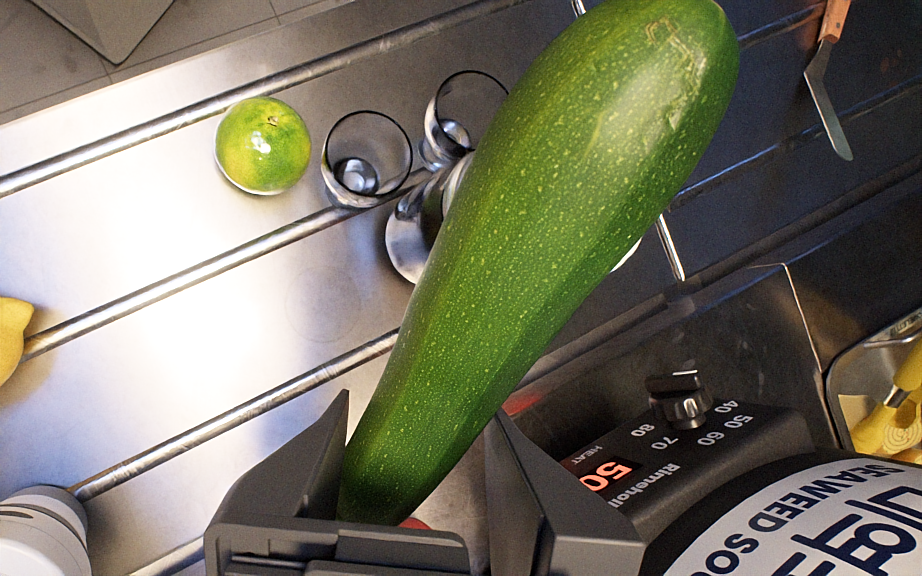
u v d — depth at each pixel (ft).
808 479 0.843
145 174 1.235
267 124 1.108
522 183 0.428
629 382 1.341
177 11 3.843
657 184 0.408
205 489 1.289
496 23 1.417
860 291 1.505
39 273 1.192
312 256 1.328
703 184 1.571
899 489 0.762
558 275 0.448
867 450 1.639
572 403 1.307
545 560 0.420
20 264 1.183
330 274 1.339
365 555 0.384
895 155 1.748
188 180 1.257
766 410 0.985
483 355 0.502
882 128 1.732
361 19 1.335
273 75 1.285
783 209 1.651
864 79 1.708
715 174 1.585
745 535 0.787
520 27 1.432
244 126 1.101
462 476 1.248
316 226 1.319
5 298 1.067
